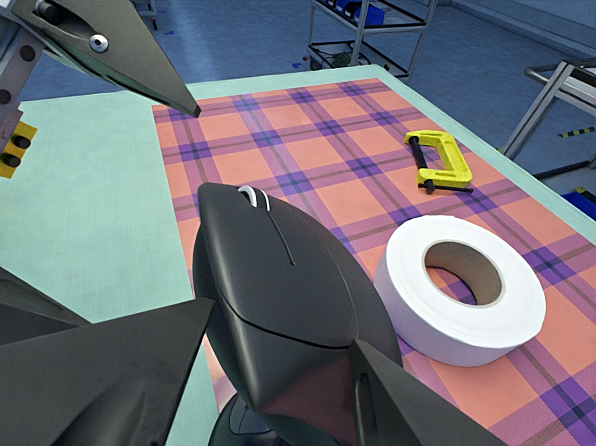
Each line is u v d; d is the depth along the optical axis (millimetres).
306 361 76
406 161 525
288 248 97
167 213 410
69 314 120
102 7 111
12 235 370
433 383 288
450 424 64
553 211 465
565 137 2253
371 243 398
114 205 413
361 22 1876
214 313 123
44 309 117
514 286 303
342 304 100
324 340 85
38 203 407
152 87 118
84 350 51
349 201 448
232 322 68
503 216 449
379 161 520
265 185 460
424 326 278
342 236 403
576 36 3427
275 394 64
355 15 1974
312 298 88
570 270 390
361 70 779
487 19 4297
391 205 449
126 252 364
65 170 453
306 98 655
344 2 2162
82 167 460
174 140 521
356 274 128
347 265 125
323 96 666
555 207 472
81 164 465
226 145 521
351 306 106
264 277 81
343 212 432
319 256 108
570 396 289
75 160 470
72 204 409
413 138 546
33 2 105
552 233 432
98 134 519
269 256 88
